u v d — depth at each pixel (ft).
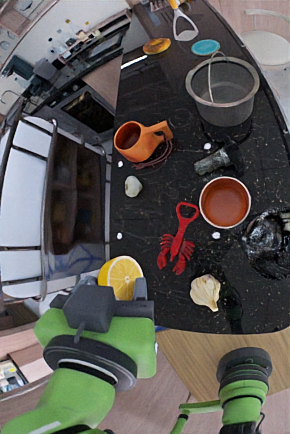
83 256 2.690
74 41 3.031
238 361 0.895
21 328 4.930
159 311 1.036
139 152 1.177
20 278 1.679
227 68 0.952
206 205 1.038
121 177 1.408
